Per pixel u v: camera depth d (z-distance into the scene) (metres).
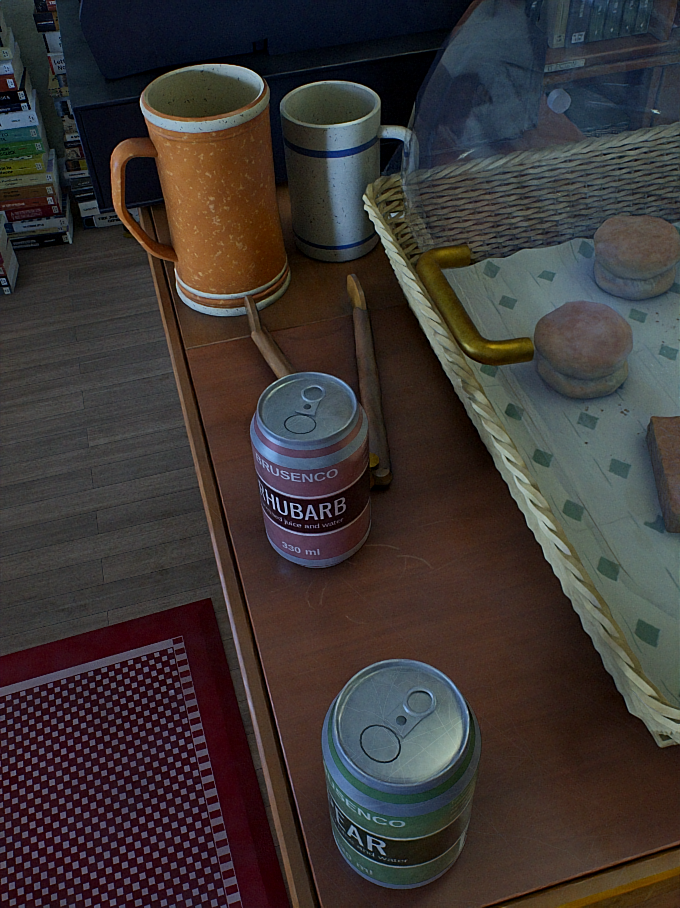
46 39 2.236
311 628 0.517
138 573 1.730
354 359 0.679
